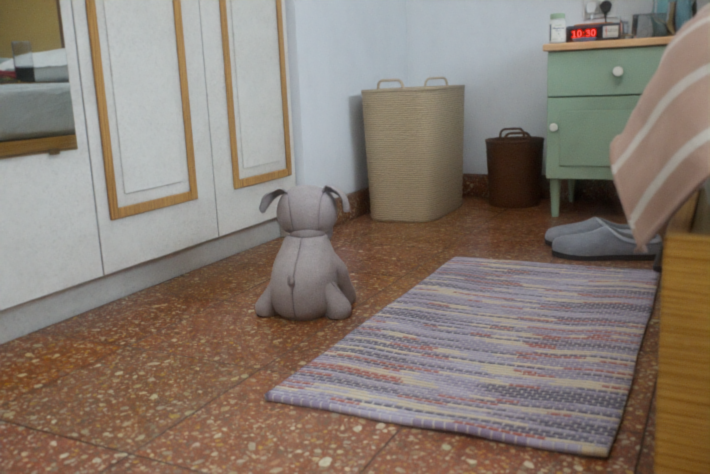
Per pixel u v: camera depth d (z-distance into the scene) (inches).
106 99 60.12
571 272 66.47
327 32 90.97
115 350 52.78
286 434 39.01
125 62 61.53
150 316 60.34
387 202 95.62
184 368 48.82
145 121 64.03
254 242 84.61
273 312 58.88
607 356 46.52
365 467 35.34
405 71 113.61
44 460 37.36
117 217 61.51
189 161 69.45
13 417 42.52
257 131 79.46
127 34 61.56
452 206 101.02
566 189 106.65
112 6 59.90
